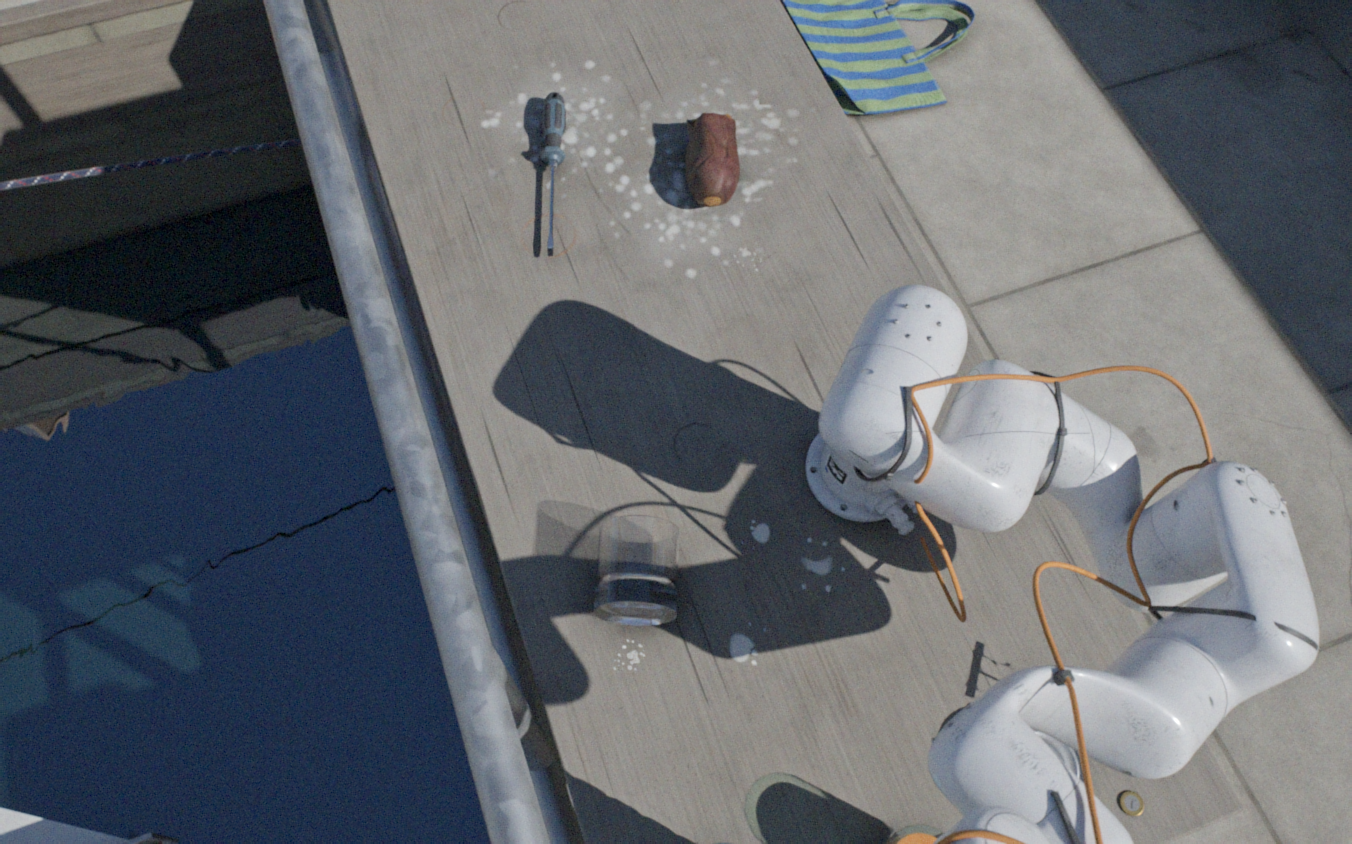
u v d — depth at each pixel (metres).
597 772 1.037
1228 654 0.798
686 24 1.498
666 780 1.034
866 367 0.890
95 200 3.095
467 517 1.425
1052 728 0.792
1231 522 0.836
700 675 1.081
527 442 1.199
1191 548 0.882
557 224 1.337
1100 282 2.294
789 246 1.325
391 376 0.950
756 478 1.181
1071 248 2.335
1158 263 2.318
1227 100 2.535
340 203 1.037
